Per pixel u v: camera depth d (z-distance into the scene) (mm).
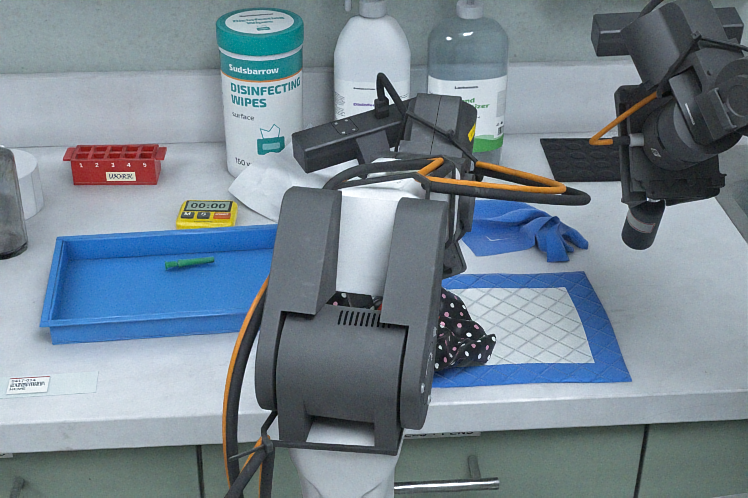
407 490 1136
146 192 1470
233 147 1479
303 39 1438
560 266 1325
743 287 1290
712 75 876
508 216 1379
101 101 1553
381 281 668
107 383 1131
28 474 1143
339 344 620
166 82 1546
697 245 1368
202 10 1528
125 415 1089
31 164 1410
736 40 900
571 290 1277
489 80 1460
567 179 1503
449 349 1148
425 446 1166
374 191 684
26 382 1129
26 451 1097
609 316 1238
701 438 1191
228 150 1494
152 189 1477
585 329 1213
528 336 1203
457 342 1164
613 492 1219
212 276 1295
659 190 1004
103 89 1544
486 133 1497
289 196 645
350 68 1456
